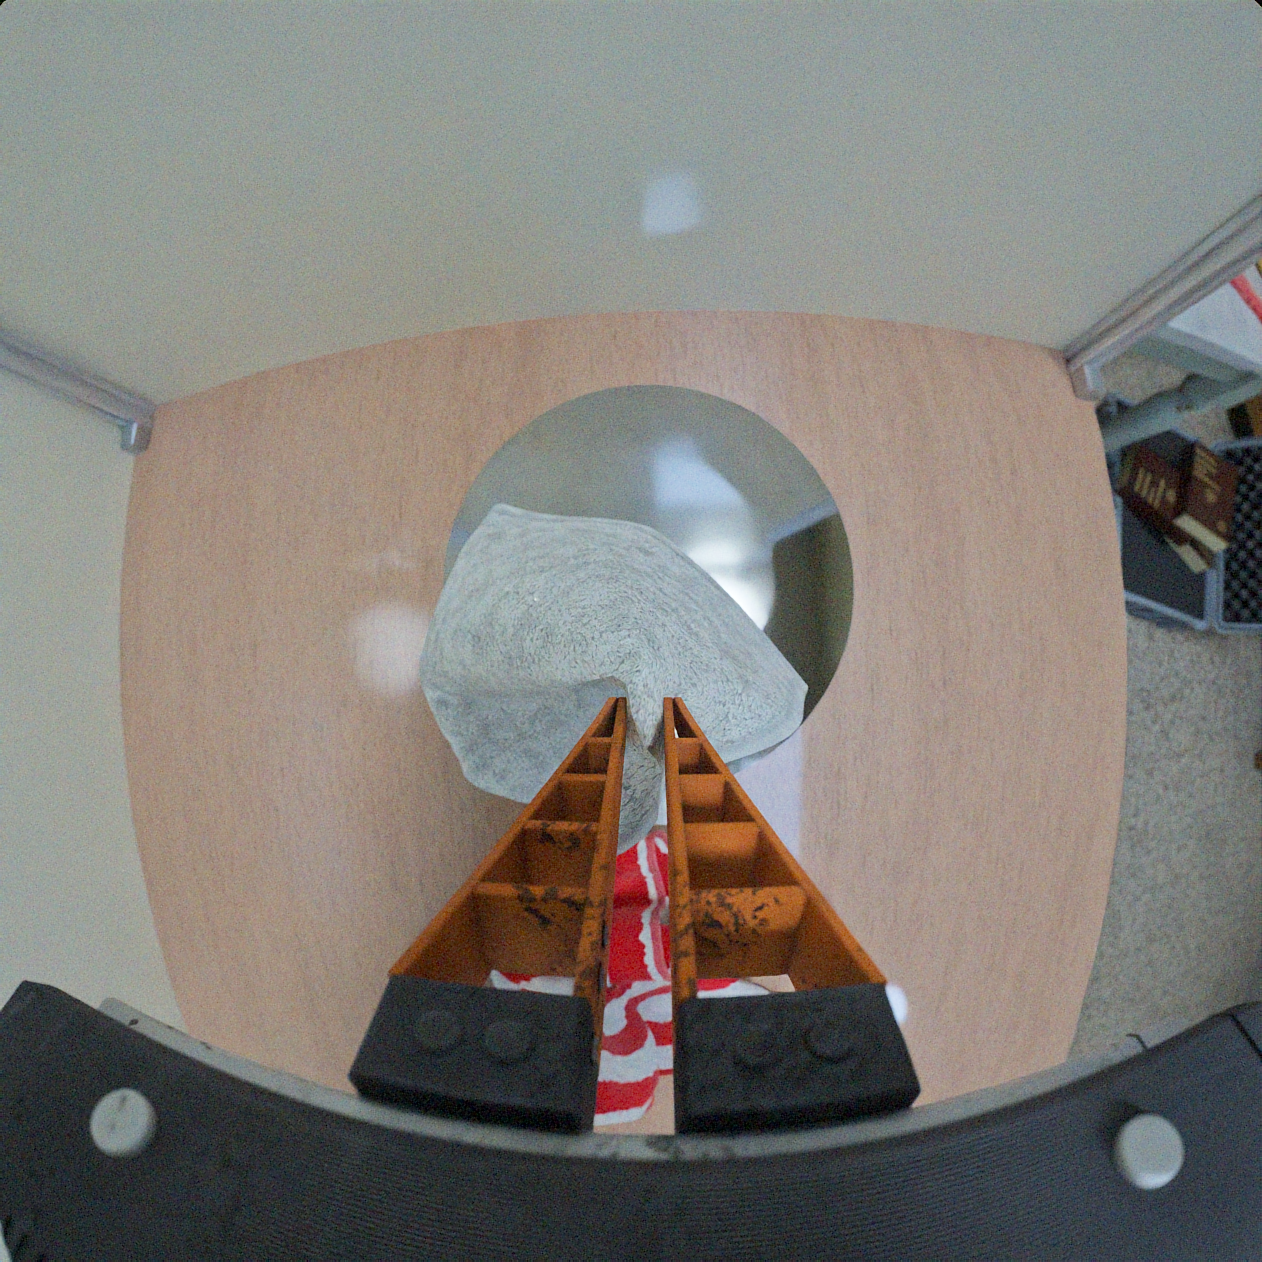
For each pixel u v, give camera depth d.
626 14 0.104
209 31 0.072
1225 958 0.975
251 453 0.303
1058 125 0.115
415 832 0.291
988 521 0.282
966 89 0.114
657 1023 0.276
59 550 0.245
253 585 0.300
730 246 0.234
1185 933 0.995
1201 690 1.022
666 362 0.293
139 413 0.293
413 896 0.290
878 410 0.287
